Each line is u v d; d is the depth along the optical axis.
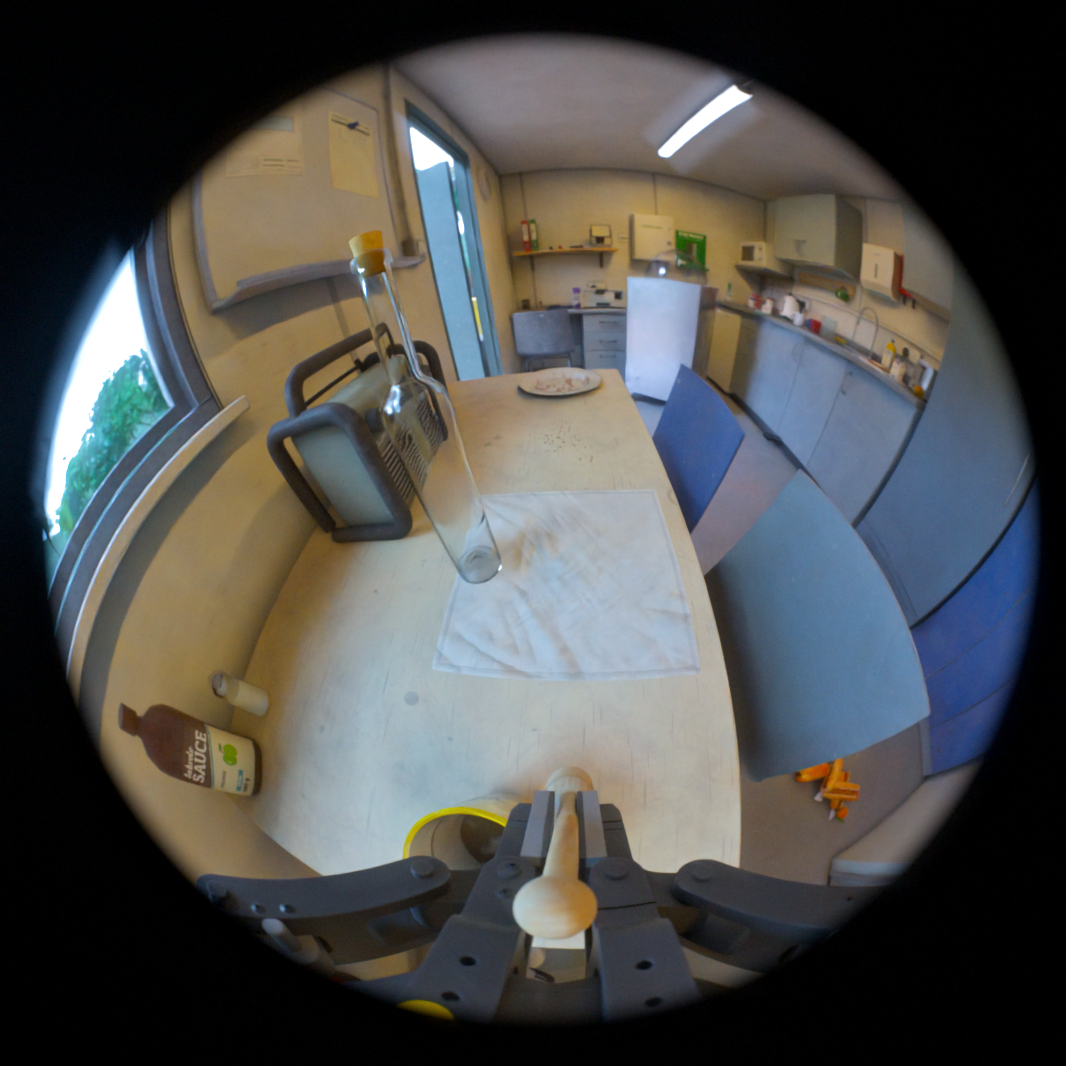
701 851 0.115
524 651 0.262
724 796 0.145
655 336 1.665
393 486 0.313
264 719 0.200
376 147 0.213
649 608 0.278
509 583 0.316
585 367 2.330
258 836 0.120
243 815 0.122
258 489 0.308
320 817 0.137
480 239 1.184
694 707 0.206
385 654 0.267
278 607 0.312
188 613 0.173
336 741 0.199
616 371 0.752
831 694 0.221
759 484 1.441
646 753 0.187
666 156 0.749
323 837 0.121
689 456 0.606
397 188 0.402
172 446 0.150
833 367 0.931
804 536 0.314
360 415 0.251
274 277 0.187
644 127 0.480
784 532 0.351
